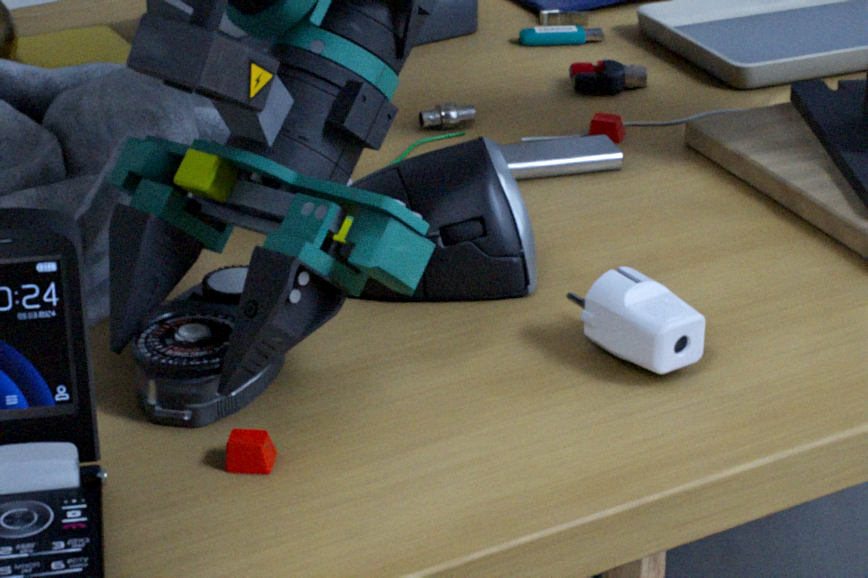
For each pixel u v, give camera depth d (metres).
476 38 1.220
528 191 0.994
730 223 0.956
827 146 0.999
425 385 0.805
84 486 0.716
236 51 0.741
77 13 1.270
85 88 0.957
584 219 0.961
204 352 0.774
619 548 0.726
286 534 0.702
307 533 0.703
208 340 0.784
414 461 0.749
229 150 0.793
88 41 1.211
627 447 0.758
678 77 1.152
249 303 0.758
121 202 0.882
